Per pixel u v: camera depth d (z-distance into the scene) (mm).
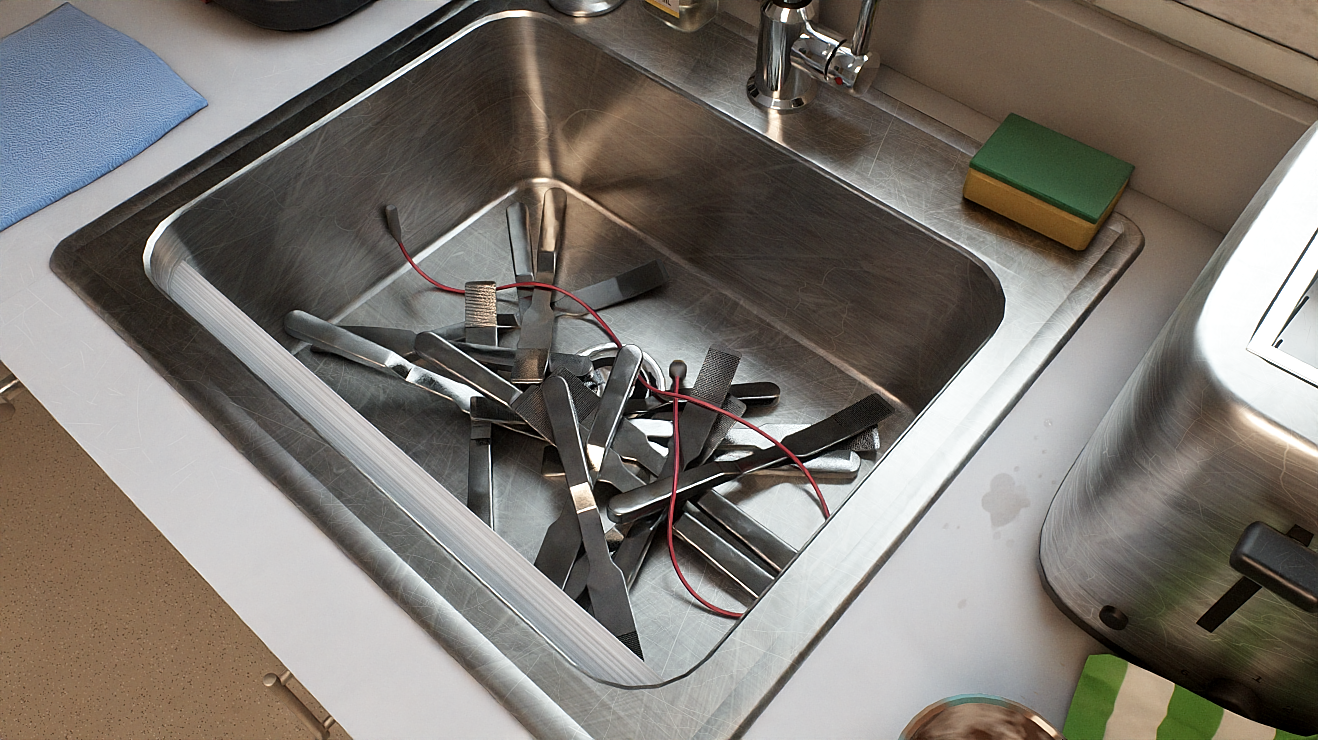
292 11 812
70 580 1545
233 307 707
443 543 601
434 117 853
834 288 795
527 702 512
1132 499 445
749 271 856
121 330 655
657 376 837
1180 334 419
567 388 768
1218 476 402
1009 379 621
